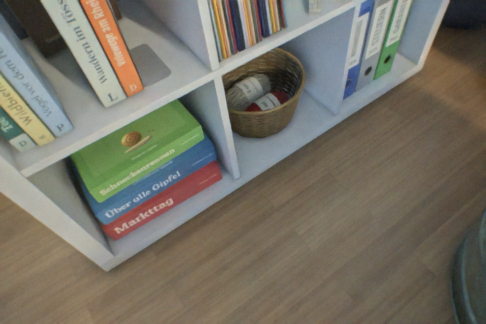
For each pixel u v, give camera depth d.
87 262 0.825
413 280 0.744
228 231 0.845
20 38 0.717
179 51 0.640
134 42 0.668
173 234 0.851
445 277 0.743
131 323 0.736
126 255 0.808
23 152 0.522
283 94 0.951
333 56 0.861
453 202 0.845
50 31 0.636
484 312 0.573
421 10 0.981
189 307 0.747
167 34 0.676
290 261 0.790
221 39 0.580
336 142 0.981
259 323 0.718
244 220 0.859
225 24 0.576
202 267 0.797
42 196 0.552
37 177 0.571
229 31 0.580
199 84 0.599
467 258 0.655
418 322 0.695
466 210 0.830
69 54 0.662
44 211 0.575
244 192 0.907
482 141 0.945
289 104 0.847
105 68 0.514
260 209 0.874
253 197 0.896
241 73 1.034
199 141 0.796
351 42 0.793
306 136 0.955
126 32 0.691
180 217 0.840
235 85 0.986
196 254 0.817
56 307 0.768
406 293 0.730
